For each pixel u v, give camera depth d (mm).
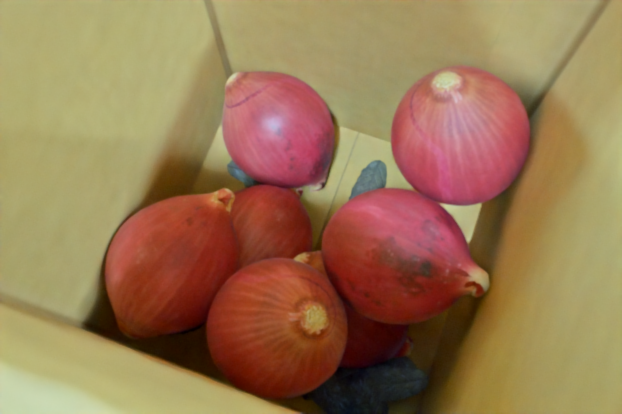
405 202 336
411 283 322
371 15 350
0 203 260
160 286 342
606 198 189
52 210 301
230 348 321
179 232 348
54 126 279
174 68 381
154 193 417
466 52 351
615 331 149
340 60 406
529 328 225
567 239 215
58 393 58
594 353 157
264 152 418
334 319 324
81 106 295
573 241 208
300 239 415
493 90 327
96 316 392
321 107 431
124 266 347
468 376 303
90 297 374
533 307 229
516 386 216
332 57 406
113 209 365
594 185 206
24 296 302
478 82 325
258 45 425
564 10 290
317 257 395
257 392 329
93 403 58
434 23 337
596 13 285
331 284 348
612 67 234
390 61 387
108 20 293
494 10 312
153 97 367
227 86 427
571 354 173
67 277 338
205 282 350
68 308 351
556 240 229
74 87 284
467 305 379
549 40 313
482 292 327
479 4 311
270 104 413
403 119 337
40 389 58
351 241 332
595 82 252
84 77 289
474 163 324
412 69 386
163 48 358
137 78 340
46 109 269
